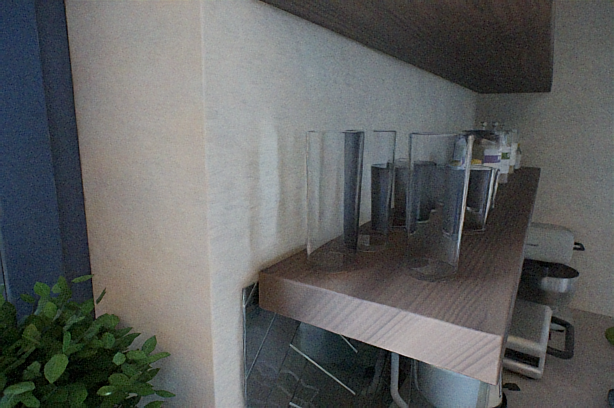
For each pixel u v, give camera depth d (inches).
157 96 15.36
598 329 53.18
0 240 16.31
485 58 27.82
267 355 18.71
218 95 14.54
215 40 14.10
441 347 13.07
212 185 14.81
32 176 16.76
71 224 19.08
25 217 16.71
